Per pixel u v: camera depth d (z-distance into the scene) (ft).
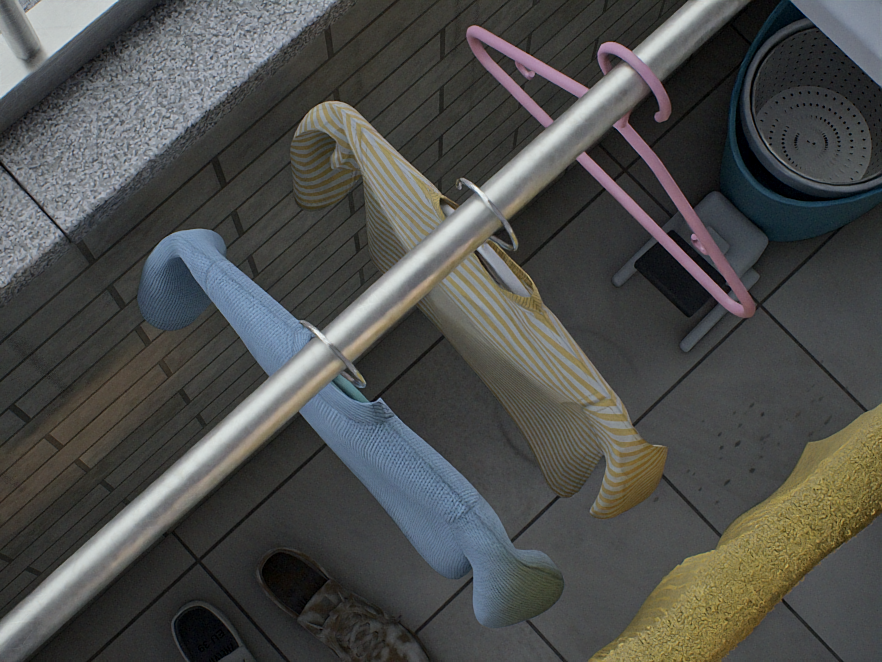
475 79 5.281
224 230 4.598
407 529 4.108
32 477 5.018
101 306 4.335
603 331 7.271
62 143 3.648
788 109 7.165
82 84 3.681
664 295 6.874
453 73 5.059
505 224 3.154
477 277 3.596
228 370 5.746
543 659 6.933
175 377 5.334
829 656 6.949
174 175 4.019
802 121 7.152
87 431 5.075
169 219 4.220
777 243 7.375
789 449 7.155
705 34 3.278
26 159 3.638
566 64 5.982
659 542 7.055
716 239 7.033
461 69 5.089
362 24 4.181
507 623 3.774
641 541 7.055
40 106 3.668
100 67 3.691
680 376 7.227
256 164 4.385
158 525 3.030
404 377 7.213
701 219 7.105
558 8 5.364
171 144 3.658
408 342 7.250
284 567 6.945
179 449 6.076
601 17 5.845
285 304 5.642
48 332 4.195
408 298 3.135
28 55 3.539
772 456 7.147
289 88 4.144
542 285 7.318
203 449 3.054
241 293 3.460
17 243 3.592
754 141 6.640
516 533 7.057
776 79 7.040
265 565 6.942
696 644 2.955
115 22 3.642
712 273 6.952
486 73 5.320
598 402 3.462
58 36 3.563
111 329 4.529
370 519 7.065
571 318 7.284
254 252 4.949
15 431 4.583
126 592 6.982
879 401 7.209
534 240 7.366
